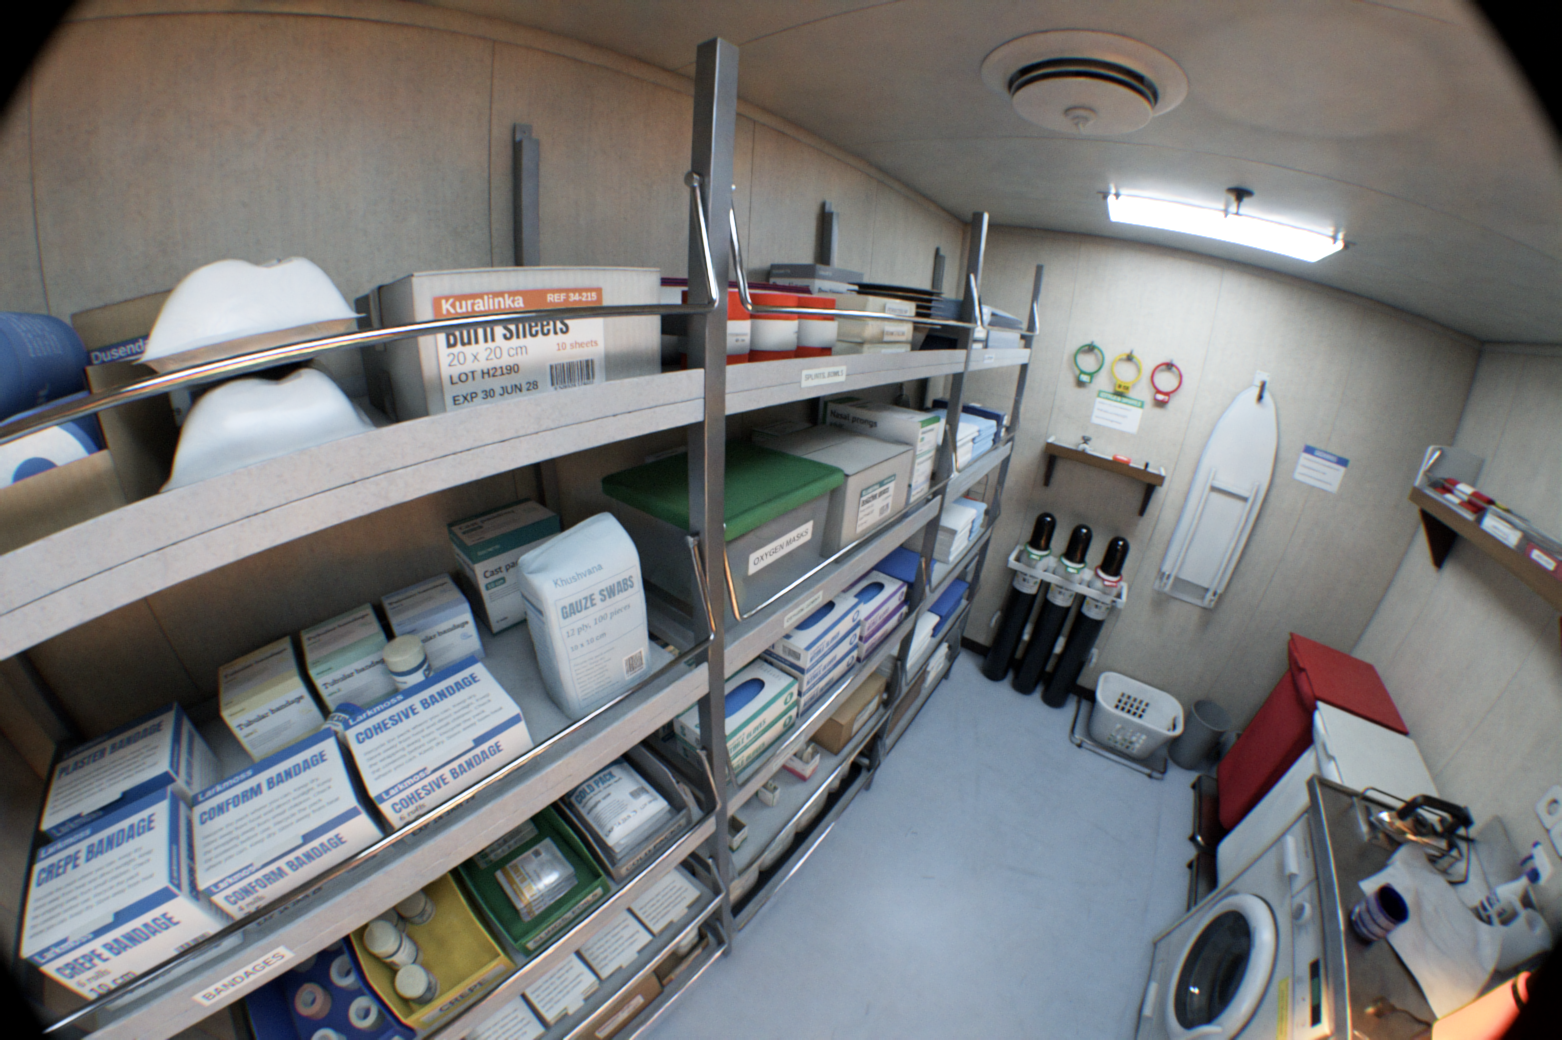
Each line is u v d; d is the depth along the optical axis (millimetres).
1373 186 427
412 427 277
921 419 1105
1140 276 1560
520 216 604
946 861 1541
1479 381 742
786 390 590
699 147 383
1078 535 1948
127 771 238
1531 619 460
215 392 206
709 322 454
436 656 589
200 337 177
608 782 795
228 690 386
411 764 379
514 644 686
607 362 425
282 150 339
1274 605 1558
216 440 206
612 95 644
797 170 1050
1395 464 1084
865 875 1503
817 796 1288
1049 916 1304
